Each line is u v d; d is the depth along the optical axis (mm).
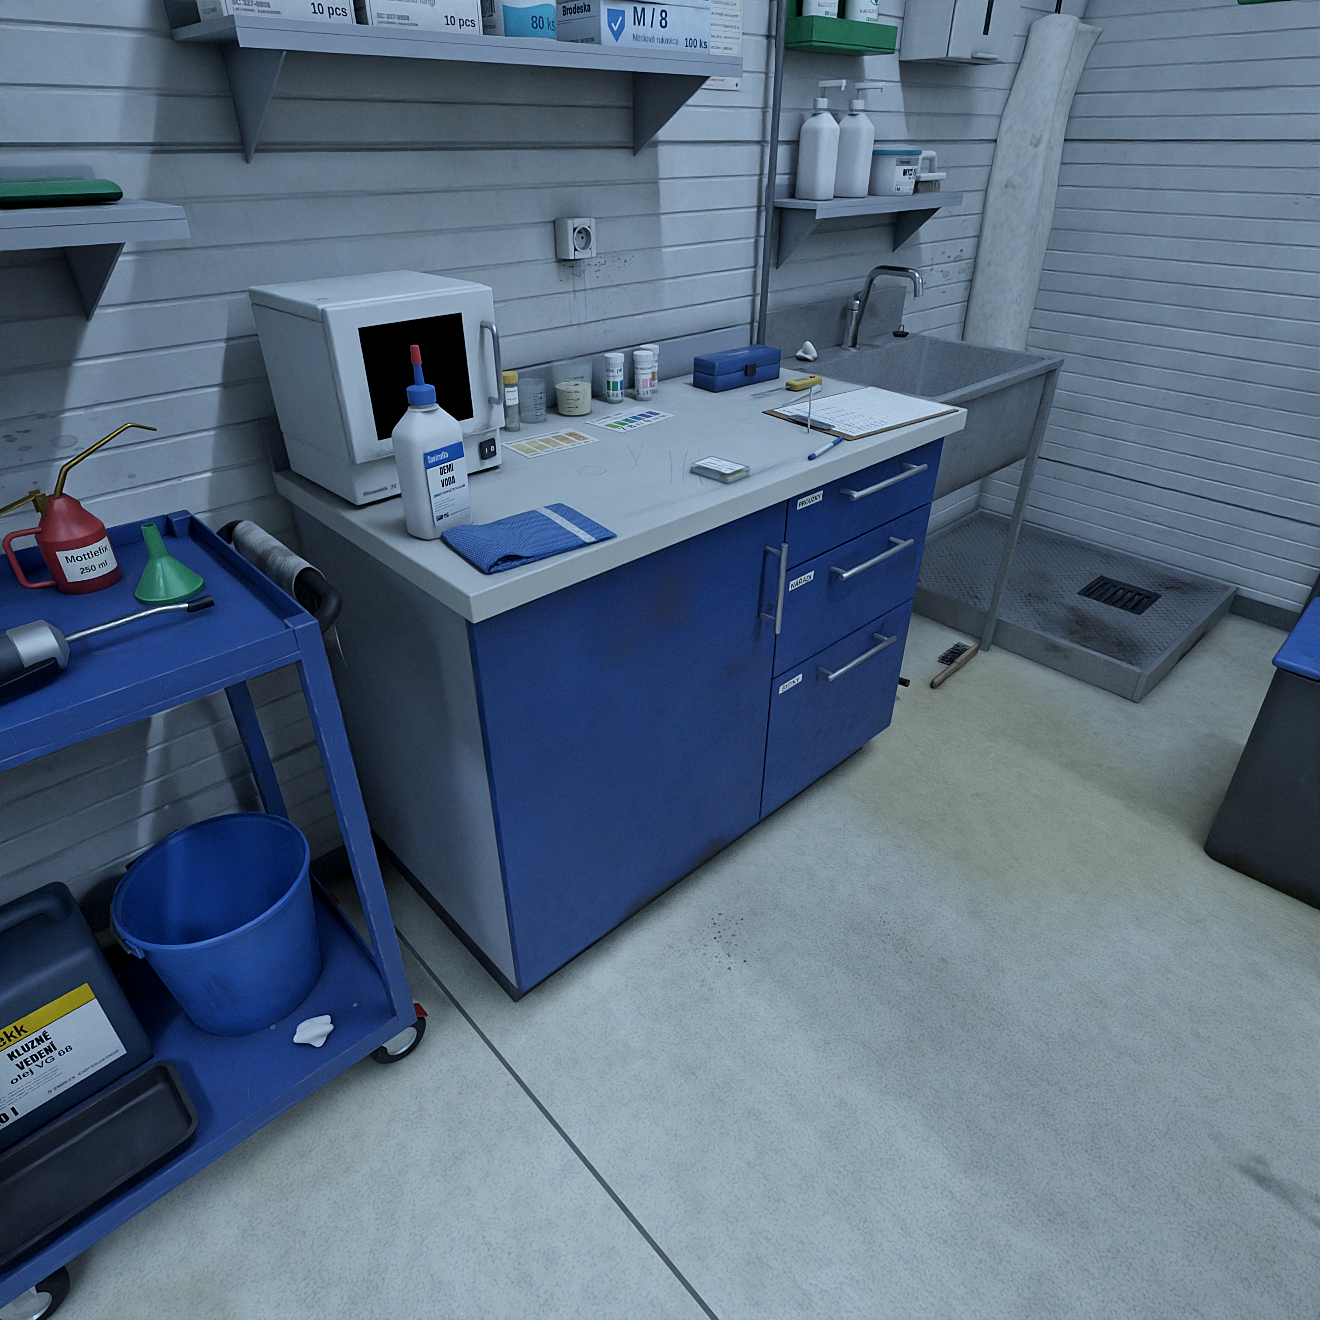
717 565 1336
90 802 1375
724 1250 1189
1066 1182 1267
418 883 1716
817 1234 1207
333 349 1072
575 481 1305
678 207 1729
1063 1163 1290
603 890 1476
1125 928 1673
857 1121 1345
